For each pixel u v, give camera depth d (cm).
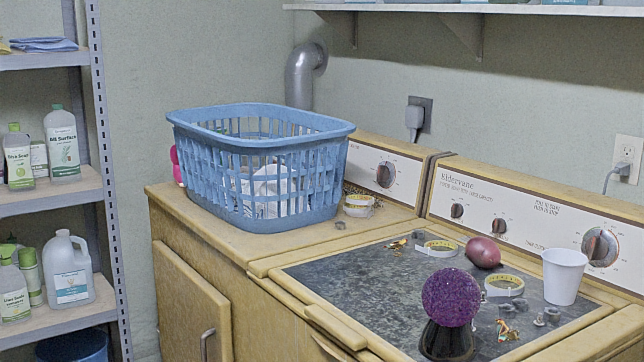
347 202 169.9
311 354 120.9
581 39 145.9
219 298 155.1
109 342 237.3
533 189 140.0
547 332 108.4
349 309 117.2
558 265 114.7
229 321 154.8
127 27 214.5
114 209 192.1
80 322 194.4
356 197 175.0
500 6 134.4
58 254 194.9
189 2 225.2
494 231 146.0
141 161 229.2
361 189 191.4
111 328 238.0
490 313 115.4
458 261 139.2
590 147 148.7
